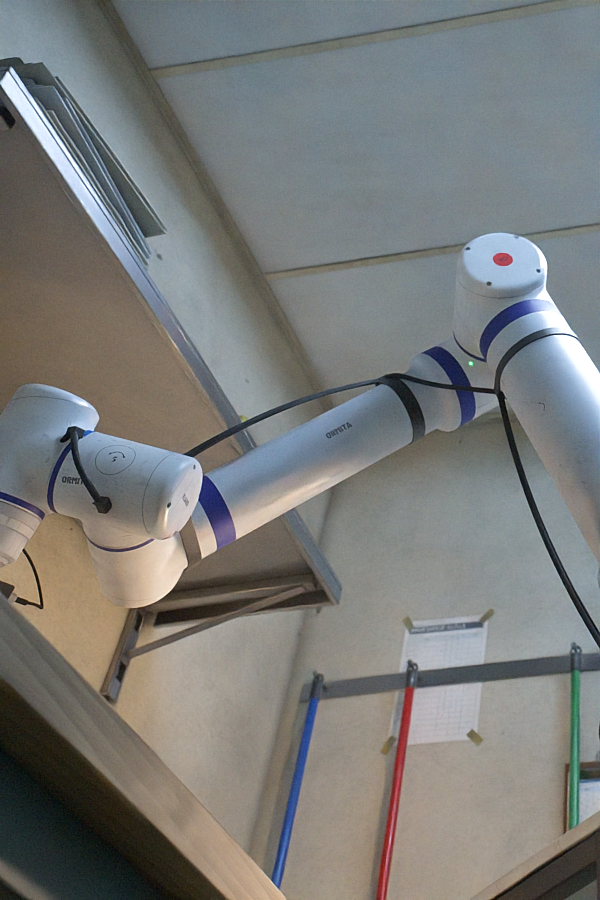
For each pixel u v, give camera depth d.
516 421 3.278
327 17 2.439
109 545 1.419
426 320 3.047
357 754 2.660
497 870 2.417
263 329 2.942
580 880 1.154
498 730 2.625
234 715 2.555
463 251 1.674
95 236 1.593
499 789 2.531
